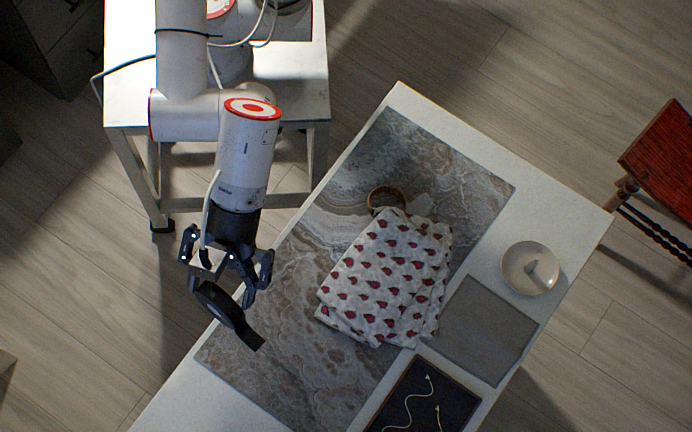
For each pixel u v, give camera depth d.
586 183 2.431
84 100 2.490
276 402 1.360
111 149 2.445
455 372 1.380
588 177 2.437
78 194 2.402
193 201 2.180
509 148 2.461
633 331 2.304
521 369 2.269
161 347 2.274
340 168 1.483
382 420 1.350
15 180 2.412
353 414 1.356
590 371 2.270
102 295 2.315
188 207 2.175
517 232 1.453
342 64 2.537
